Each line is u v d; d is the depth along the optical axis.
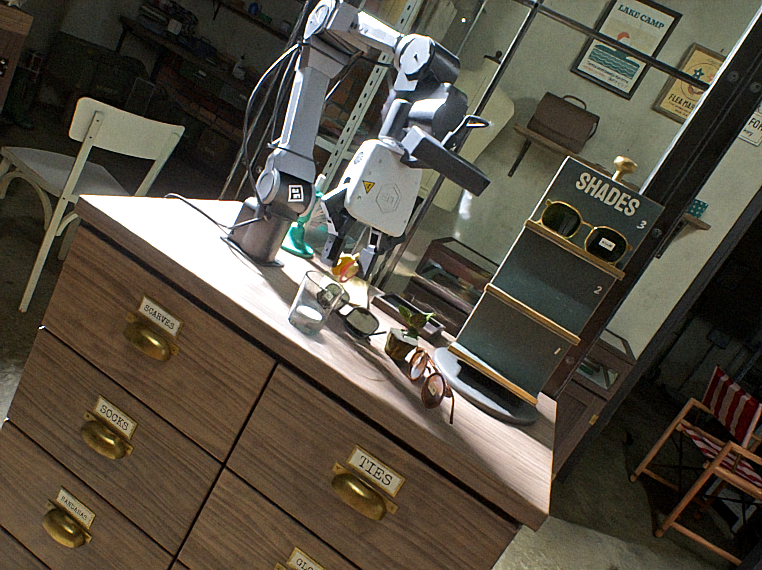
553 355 0.920
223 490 0.835
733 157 2.586
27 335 1.935
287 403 0.785
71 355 0.896
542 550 2.324
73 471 0.922
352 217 0.743
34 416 0.935
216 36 5.089
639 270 1.048
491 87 1.112
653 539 2.931
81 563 0.939
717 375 3.231
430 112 0.694
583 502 2.912
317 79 0.968
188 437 0.851
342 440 0.766
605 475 3.387
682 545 3.041
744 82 0.968
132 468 0.883
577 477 3.157
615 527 2.838
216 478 0.846
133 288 0.844
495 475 0.711
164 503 0.872
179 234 0.910
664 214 1.025
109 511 0.908
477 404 0.878
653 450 3.431
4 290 2.096
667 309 2.740
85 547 0.933
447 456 0.720
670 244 2.705
